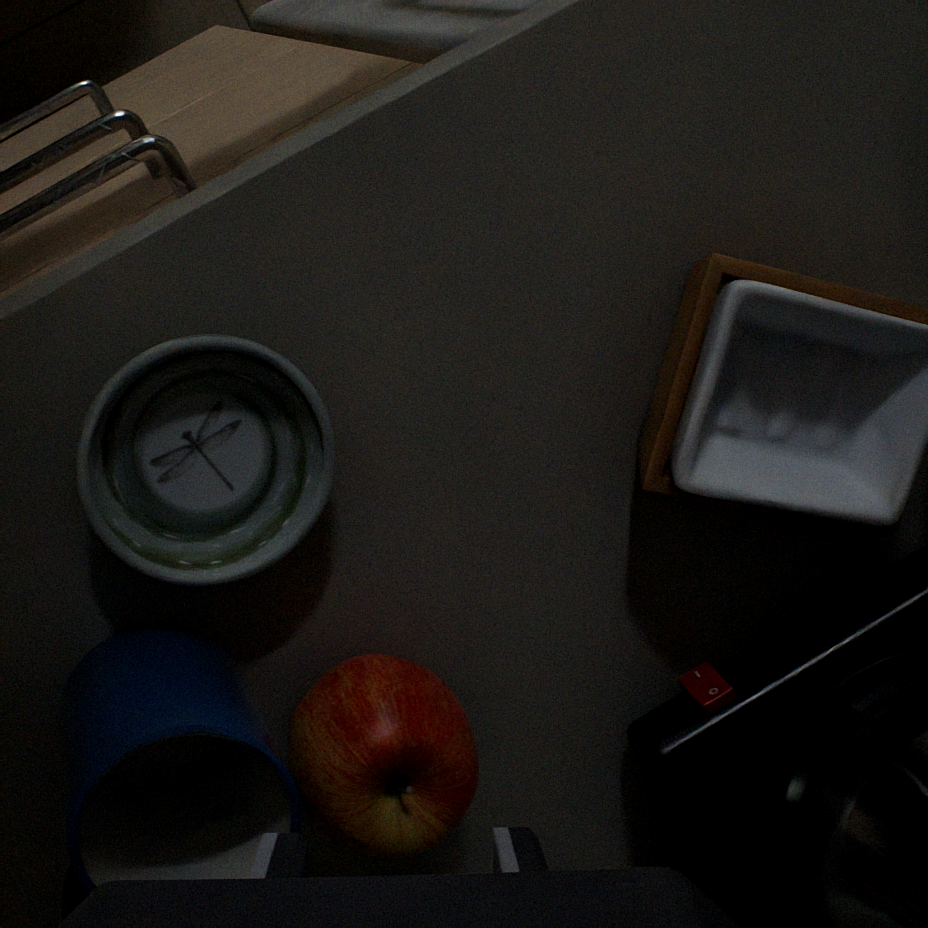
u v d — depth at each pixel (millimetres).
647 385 610
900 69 601
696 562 645
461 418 588
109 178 618
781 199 603
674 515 634
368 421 576
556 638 634
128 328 534
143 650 546
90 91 967
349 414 572
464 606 615
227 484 556
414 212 555
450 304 571
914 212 625
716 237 599
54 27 1341
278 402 549
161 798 583
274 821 530
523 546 615
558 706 646
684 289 601
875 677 641
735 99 582
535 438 601
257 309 547
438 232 560
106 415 524
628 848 684
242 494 559
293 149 539
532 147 562
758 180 597
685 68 571
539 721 645
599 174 574
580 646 640
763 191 599
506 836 283
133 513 545
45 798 582
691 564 645
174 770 590
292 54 923
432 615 612
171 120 912
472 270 570
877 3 589
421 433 584
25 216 610
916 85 606
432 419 584
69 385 534
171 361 528
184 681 521
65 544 552
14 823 581
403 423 581
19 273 710
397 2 988
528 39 548
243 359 535
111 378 516
